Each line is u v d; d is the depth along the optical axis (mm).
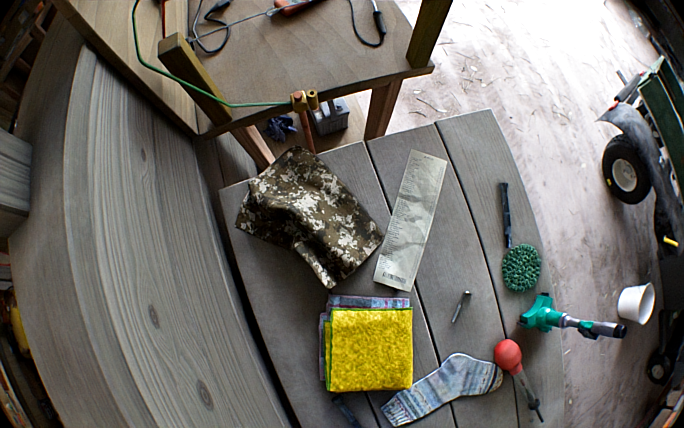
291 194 610
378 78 627
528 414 555
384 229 620
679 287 936
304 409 568
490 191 631
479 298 601
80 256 198
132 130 356
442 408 566
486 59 1627
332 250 583
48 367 167
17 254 184
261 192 597
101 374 172
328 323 572
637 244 1469
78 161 219
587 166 1540
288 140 1333
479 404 566
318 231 581
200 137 675
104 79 283
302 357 585
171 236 413
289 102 571
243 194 629
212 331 436
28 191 191
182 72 399
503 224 622
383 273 598
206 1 665
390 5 656
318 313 598
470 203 628
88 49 231
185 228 471
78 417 161
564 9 1762
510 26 1681
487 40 1651
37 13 752
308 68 626
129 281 273
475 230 622
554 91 1610
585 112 1596
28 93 214
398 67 627
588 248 1468
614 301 1417
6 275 911
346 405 570
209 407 319
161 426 210
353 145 643
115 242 268
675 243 882
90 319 184
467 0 1706
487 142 647
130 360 221
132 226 312
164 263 366
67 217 192
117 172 302
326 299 602
